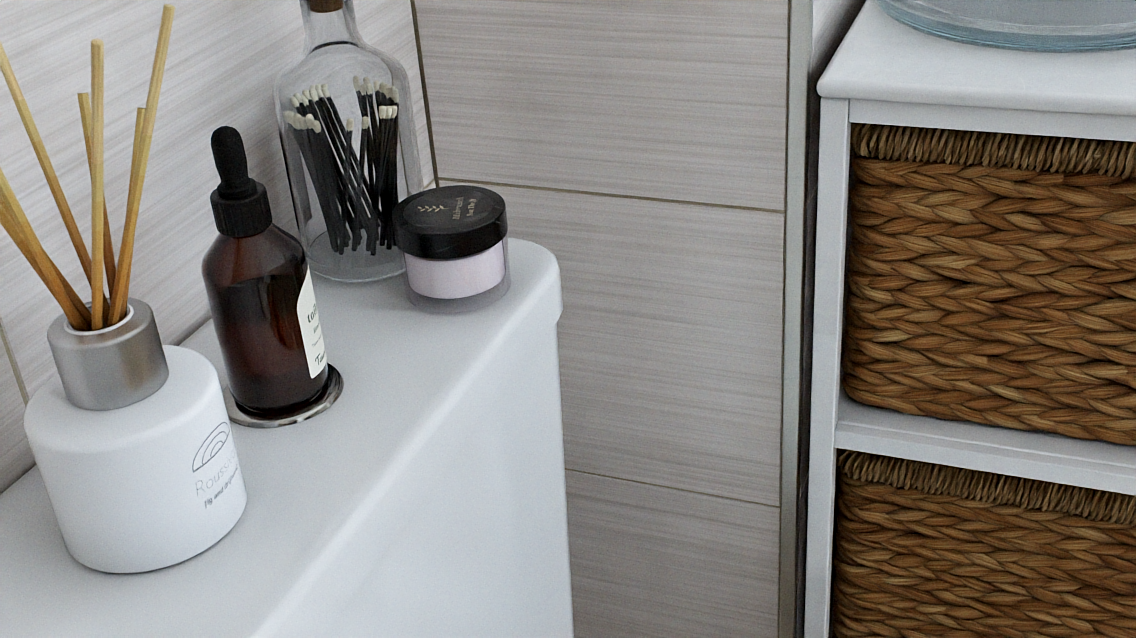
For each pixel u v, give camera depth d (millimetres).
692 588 1045
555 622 813
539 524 757
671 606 1064
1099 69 754
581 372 974
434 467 596
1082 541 907
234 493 528
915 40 822
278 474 562
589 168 881
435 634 634
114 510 492
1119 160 759
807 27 775
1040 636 961
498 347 650
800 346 891
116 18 603
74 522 500
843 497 969
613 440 996
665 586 1055
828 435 901
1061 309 827
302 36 749
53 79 571
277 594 494
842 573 1002
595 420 993
